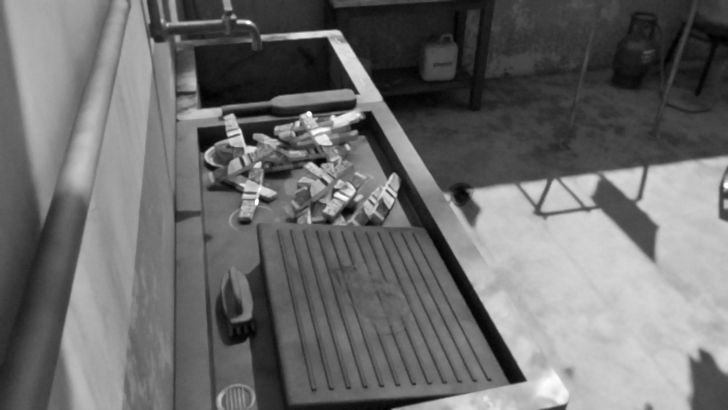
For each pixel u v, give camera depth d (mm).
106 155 689
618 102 3754
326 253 1239
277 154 1639
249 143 1778
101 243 607
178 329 1089
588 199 2876
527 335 1089
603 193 2920
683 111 3664
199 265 1233
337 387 956
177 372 1011
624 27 4057
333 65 2291
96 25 732
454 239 1314
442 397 992
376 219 1460
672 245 2598
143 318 790
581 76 3046
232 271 1197
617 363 2065
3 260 352
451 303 1186
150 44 1329
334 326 1069
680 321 2231
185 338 1072
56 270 360
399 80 3523
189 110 1803
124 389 623
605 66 4197
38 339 316
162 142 1310
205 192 1565
